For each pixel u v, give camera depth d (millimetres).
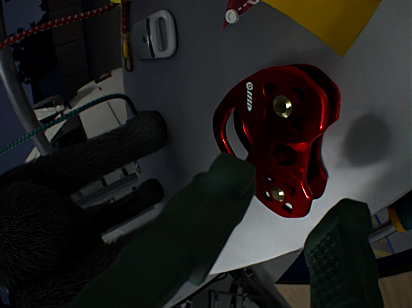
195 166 287
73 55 9165
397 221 112
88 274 155
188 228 53
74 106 1631
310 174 135
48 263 141
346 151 104
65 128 1474
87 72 10678
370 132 86
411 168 67
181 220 55
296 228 168
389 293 144
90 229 239
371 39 63
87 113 1603
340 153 108
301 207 115
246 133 168
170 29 183
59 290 132
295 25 95
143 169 587
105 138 272
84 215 234
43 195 180
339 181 115
